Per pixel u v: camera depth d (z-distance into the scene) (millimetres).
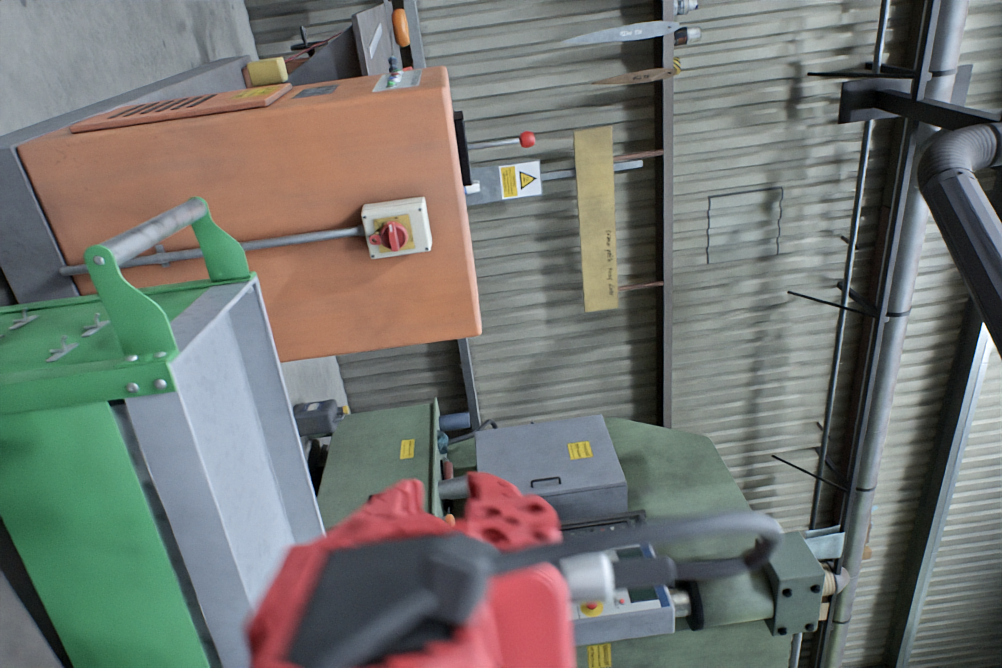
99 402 731
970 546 6196
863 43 4106
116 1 2330
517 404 5185
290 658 91
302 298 1584
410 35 3752
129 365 719
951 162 2805
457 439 4068
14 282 1523
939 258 4809
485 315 4820
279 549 1132
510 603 133
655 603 2406
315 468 3982
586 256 4386
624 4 3926
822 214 4624
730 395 5242
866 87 4005
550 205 4456
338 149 1432
